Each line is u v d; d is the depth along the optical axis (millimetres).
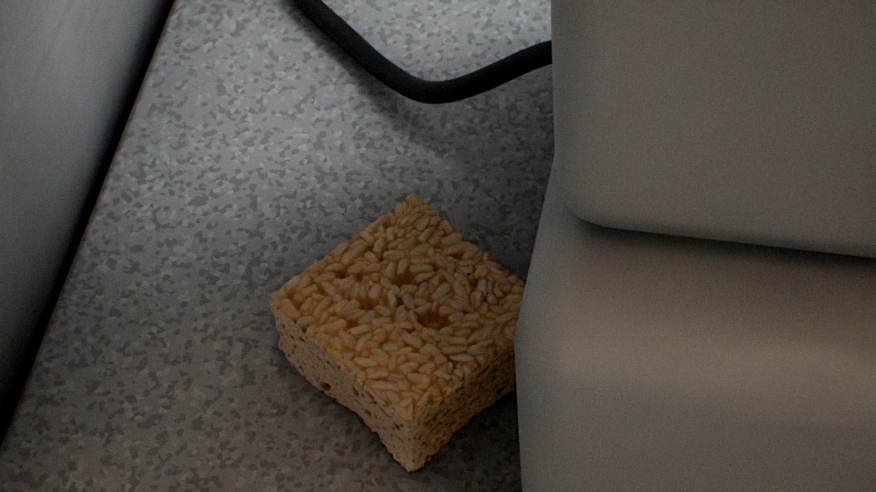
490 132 633
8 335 598
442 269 574
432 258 576
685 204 463
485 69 615
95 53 641
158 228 618
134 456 569
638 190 463
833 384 458
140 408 578
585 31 431
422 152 630
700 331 465
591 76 440
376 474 561
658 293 471
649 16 424
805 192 453
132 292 604
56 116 615
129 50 671
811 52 422
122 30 663
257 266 607
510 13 663
